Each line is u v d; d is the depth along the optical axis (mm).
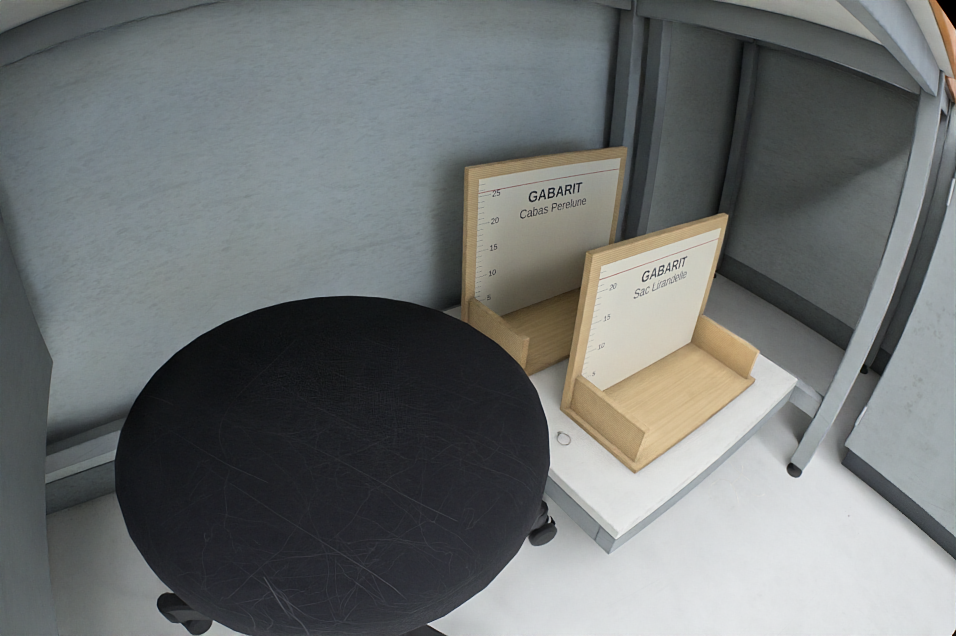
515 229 906
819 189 1215
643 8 868
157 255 705
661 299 788
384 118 813
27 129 478
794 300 1410
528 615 704
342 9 669
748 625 643
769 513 834
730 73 1261
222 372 401
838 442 973
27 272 572
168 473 308
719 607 683
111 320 701
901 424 709
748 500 867
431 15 751
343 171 823
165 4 478
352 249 909
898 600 594
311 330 453
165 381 388
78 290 643
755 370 876
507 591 742
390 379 403
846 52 556
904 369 689
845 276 1222
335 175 819
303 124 741
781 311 1459
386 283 988
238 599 245
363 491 311
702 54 1154
